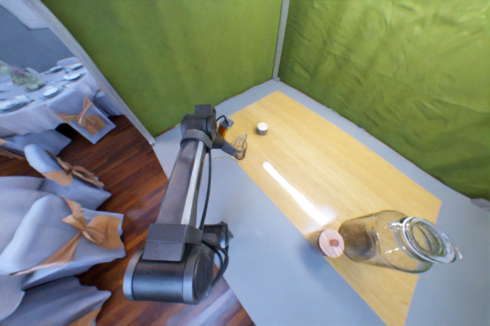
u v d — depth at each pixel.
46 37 2.117
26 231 0.608
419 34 0.435
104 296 0.940
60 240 0.744
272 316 0.379
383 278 0.408
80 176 1.236
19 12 1.961
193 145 0.264
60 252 0.692
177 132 0.835
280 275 0.443
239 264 0.467
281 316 0.377
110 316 0.926
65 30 0.333
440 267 0.414
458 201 0.534
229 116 0.894
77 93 1.533
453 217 0.499
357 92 0.721
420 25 0.423
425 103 0.510
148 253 0.146
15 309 0.677
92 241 0.954
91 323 0.872
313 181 0.631
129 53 0.491
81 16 0.356
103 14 0.377
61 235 0.754
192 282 0.130
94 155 1.867
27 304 0.764
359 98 0.729
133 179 1.636
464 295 0.381
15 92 1.656
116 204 1.461
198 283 0.141
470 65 0.396
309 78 0.925
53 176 0.957
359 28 0.561
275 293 0.414
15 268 0.556
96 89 1.982
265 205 0.582
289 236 0.512
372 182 0.611
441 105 0.479
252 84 1.061
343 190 0.599
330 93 0.858
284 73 1.055
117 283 1.050
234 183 0.642
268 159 0.706
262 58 0.934
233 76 0.894
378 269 0.424
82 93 1.618
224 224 0.407
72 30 0.360
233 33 0.694
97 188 1.457
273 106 0.937
